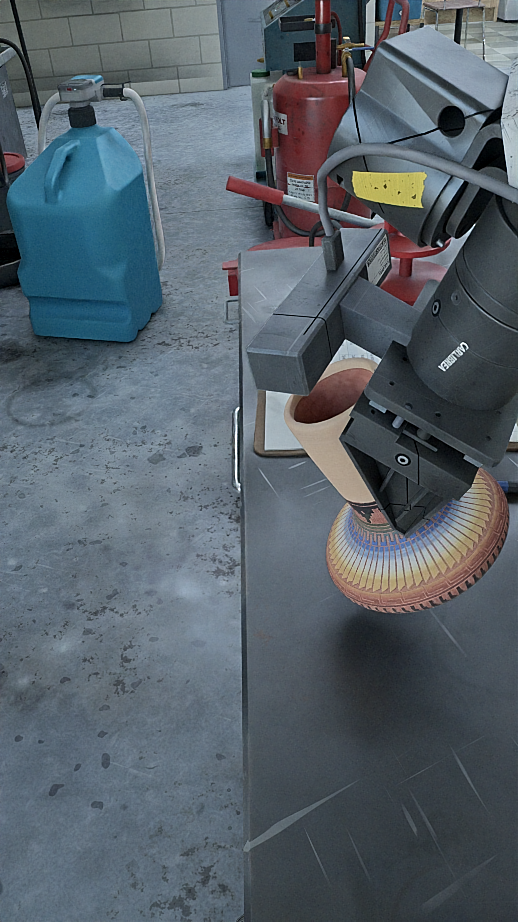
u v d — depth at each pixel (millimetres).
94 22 5659
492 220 295
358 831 395
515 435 652
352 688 466
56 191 2412
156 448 2178
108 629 1654
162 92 5996
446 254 979
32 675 1568
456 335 327
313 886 375
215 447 2163
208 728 1443
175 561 1808
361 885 374
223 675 1538
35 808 1335
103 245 2477
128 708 1490
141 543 1866
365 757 429
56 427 2299
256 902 370
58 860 1258
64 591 1753
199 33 5727
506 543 557
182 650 1595
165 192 4022
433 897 367
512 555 547
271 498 615
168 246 3404
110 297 2582
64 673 1567
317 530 581
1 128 4076
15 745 1439
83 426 2293
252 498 617
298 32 2930
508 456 638
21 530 1933
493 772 416
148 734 1440
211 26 5698
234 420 854
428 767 421
